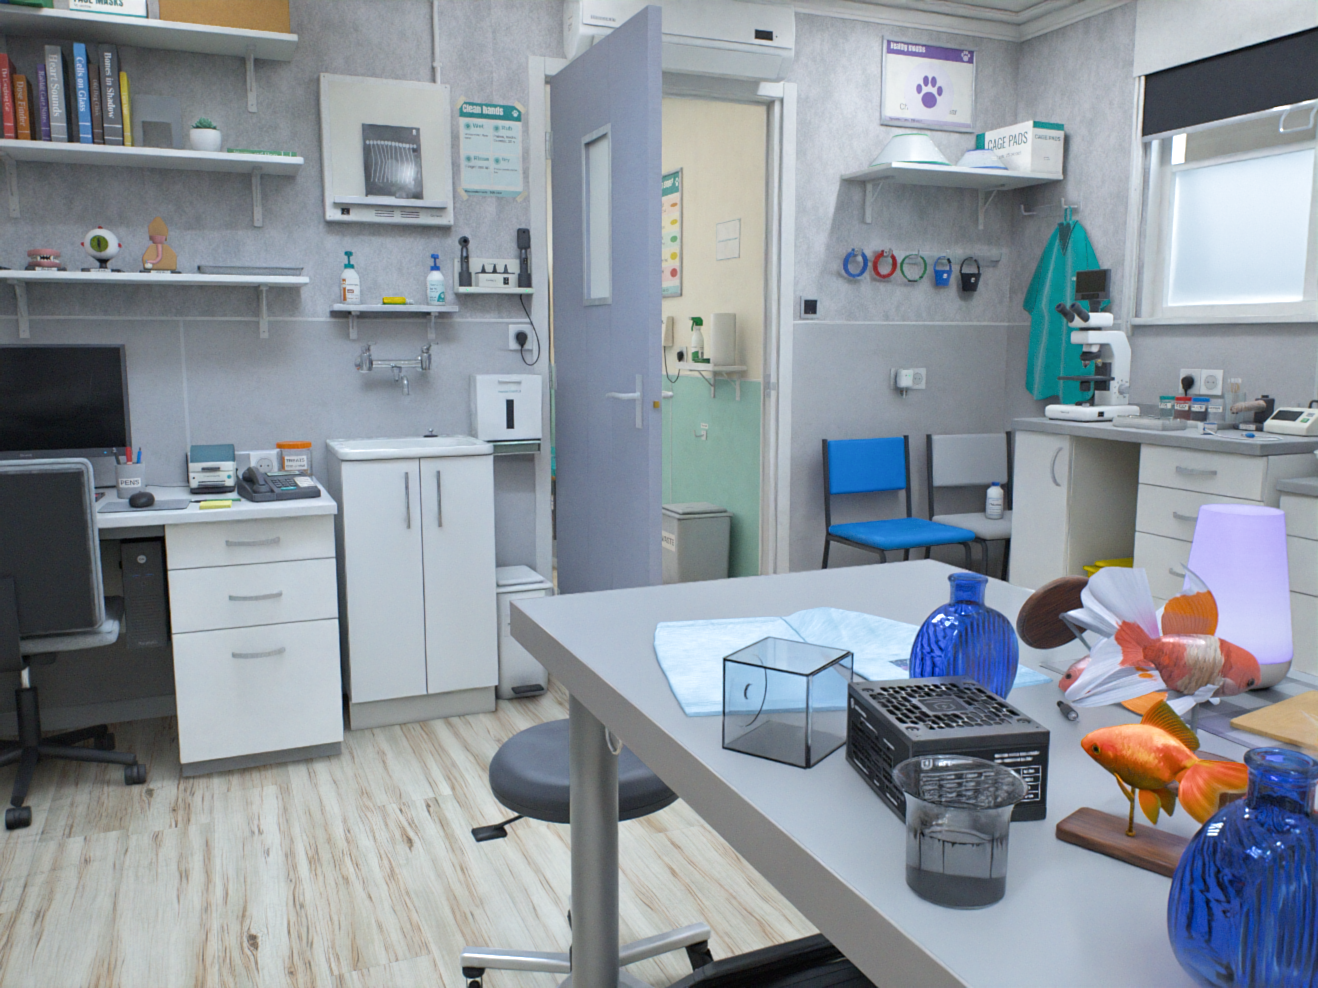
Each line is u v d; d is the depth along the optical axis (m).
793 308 4.090
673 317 5.450
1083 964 0.569
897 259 4.241
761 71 3.732
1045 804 0.739
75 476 2.541
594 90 3.215
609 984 1.341
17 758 2.806
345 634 3.253
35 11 2.814
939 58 4.197
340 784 2.870
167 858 2.462
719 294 4.954
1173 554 3.206
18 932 2.155
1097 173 4.008
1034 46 4.268
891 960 0.611
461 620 3.302
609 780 1.306
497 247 3.618
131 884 2.344
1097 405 3.730
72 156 2.989
